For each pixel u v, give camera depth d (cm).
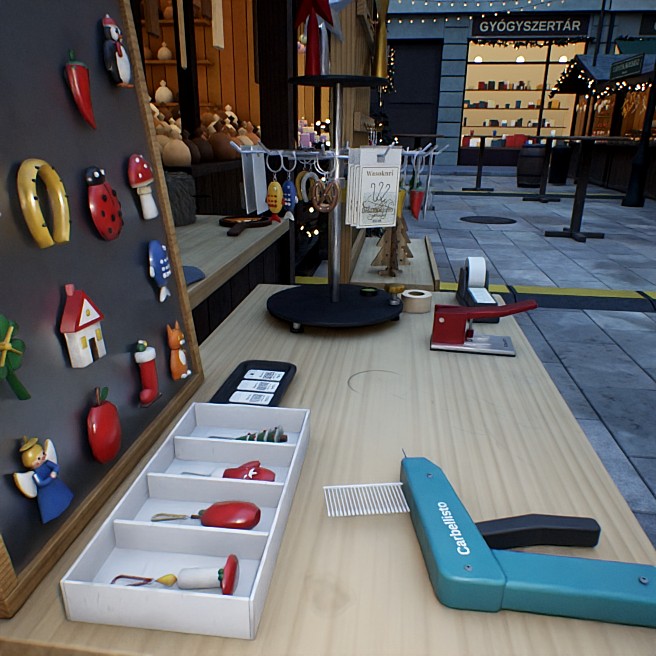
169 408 48.2
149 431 44.4
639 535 35.4
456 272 465.8
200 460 42.1
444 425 48.6
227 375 58.0
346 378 57.7
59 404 34.2
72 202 36.9
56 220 34.2
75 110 37.9
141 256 45.9
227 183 318.1
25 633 28.0
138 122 46.8
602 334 323.4
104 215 38.7
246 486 36.6
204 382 56.4
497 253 542.9
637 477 187.5
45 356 33.2
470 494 39.3
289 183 63.7
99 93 41.0
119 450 40.7
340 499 38.6
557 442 46.1
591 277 454.2
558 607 28.8
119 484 39.5
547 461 43.4
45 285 33.6
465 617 29.2
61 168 35.9
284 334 70.1
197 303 77.6
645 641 28.0
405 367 60.6
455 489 39.8
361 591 30.8
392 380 57.3
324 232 496.3
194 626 27.9
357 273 105.5
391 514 37.1
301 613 29.4
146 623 28.2
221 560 32.4
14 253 31.1
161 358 48.3
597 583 28.9
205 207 283.9
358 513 35.3
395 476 41.2
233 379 54.7
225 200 316.1
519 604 29.1
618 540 35.0
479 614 29.4
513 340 69.0
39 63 34.4
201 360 61.8
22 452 30.8
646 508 171.9
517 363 62.0
